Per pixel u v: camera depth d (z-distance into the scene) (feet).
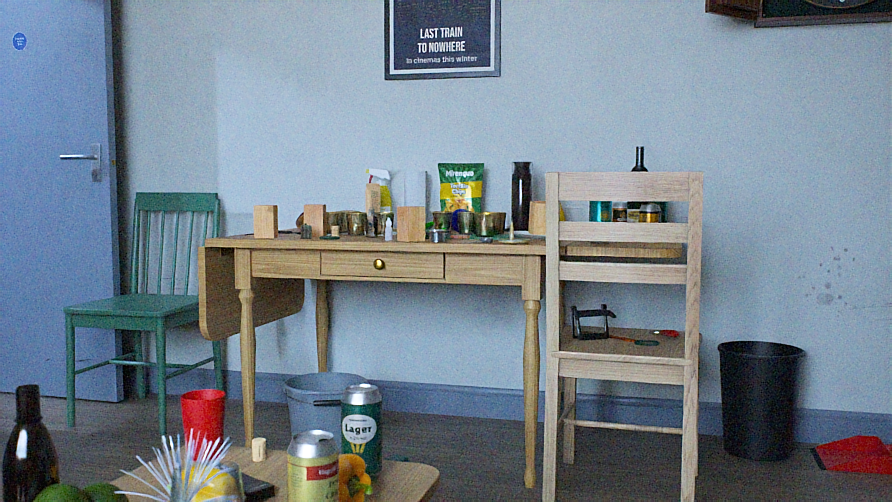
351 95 10.907
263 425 10.401
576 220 10.287
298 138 11.151
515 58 10.313
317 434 3.655
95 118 11.099
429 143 10.689
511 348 10.637
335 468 3.560
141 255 11.929
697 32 9.740
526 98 10.320
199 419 4.658
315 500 3.504
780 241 9.698
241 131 11.359
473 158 10.557
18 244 11.645
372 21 10.748
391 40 10.664
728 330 9.931
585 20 10.057
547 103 10.258
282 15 11.062
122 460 9.085
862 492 8.180
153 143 11.726
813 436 9.735
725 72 9.698
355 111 10.911
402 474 4.506
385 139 10.837
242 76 11.286
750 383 9.005
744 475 8.648
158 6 11.525
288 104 11.147
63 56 11.165
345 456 3.956
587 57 10.088
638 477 8.583
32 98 11.369
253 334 8.963
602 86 10.071
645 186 7.089
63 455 9.250
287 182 11.247
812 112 9.494
